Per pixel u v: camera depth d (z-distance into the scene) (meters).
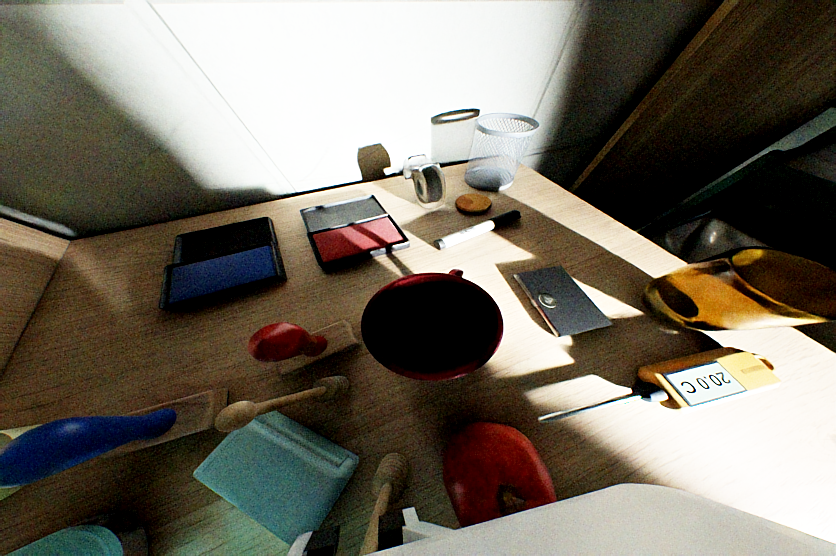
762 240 0.758
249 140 0.259
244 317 0.209
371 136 0.304
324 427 0.159
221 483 0.118
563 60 0.307
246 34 0.188
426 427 0.160
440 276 0.151
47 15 0.150
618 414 0.166
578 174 0.603
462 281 0.148
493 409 0.167
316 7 0.188
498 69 0.286
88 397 0.168
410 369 0.116
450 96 0.295
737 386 0.161
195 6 0.167
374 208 0.305
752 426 0.162
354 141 0.302
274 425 0.145
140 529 0.126
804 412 0.168
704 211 1.685
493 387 0.176
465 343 0.195
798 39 0.373
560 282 0.229
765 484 0.144
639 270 0.249
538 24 0.258
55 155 0.210
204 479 0.119
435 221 0.294
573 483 0.143
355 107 0.266
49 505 0.134
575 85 0.350
